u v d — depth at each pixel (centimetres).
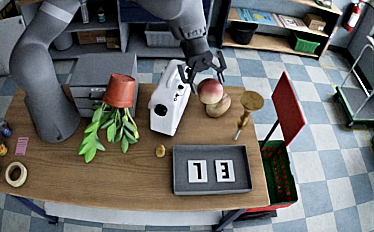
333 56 298.8
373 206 164.8
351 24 247.5
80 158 91.7
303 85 249.4
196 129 106.5
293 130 83.0
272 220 157.9
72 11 69.2
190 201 86.6
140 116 107.7
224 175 93.1
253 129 109.5
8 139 90.9
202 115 111.4
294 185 136.8
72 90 88.5
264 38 284.1
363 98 227.2
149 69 238.1
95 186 85.5
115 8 232.7
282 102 92.5
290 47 280.4
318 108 230.8
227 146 99.0
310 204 166.7
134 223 132.6
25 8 176.4
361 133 216.9
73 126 97.5
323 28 252.8
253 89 235.7
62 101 88.8
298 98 235.8
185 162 95.9
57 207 130.1
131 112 102.3
